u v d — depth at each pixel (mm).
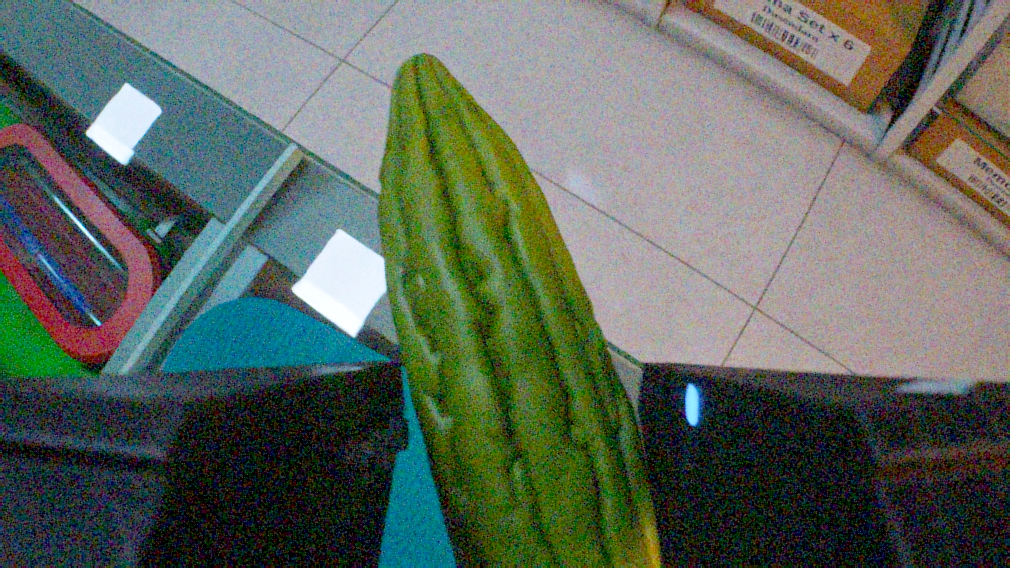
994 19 772
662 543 110
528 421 115
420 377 124
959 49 858
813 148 1199
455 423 119
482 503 116
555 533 113
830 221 1159
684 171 1190
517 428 116
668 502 107
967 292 1117
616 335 1115
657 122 1217
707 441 85
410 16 1294
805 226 1158
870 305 1116
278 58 1277
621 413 126
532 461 115
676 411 104
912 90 1232
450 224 126
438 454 122
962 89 952
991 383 56
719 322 1116
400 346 129
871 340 1100
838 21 1030
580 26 1277
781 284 1131
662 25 1253
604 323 1121
